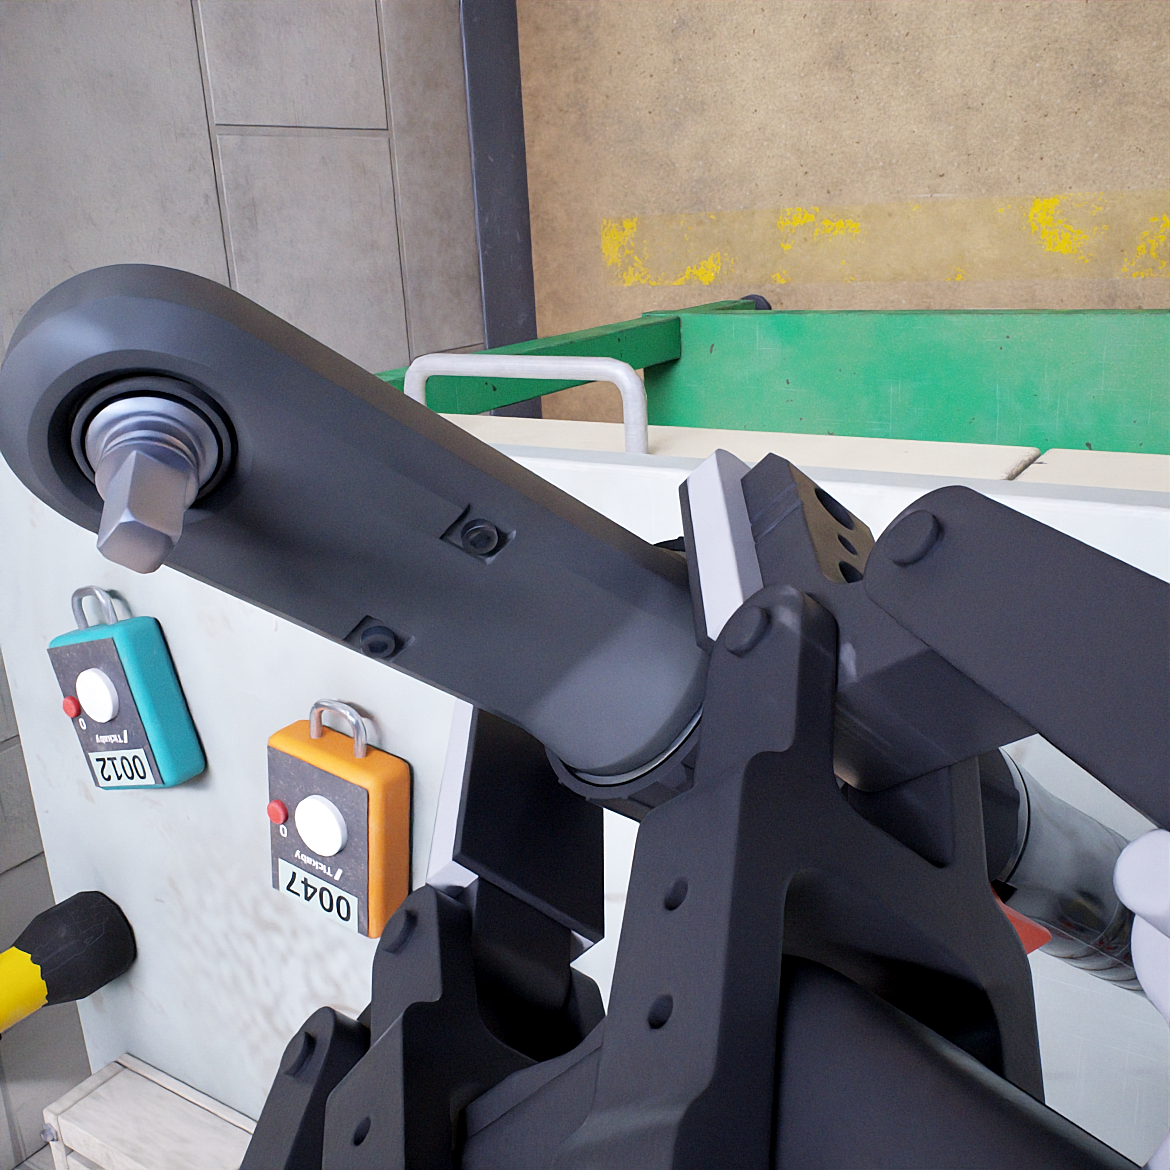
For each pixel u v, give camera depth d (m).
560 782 0.152
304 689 0.494
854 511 0.338
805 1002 0.080
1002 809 0.169
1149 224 1.032
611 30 1.255
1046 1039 0.351
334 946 0.533
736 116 1.207
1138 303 1.054
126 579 0.542
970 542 0.091
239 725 0.526
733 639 0.109
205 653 0.525
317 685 0.489
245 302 0.112
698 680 0.137
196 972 0.604
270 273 1.066
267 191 1.052
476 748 0.151
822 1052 0.075
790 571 0.121
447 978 0.120
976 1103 0.066
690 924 0.083
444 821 0.144
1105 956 0.201
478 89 1.270
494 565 0.127
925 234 1.138
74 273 0.905
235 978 0.585
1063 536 0.083
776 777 0.091
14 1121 0.949
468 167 1.278
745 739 0.100
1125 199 1.037
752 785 0.088
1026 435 0.945
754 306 1.212
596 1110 0.079
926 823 0.106
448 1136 0.100
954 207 1.116
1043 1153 0.061
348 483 0.117
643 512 0.377
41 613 0.589
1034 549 0.085
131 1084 0.642
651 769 0.140
